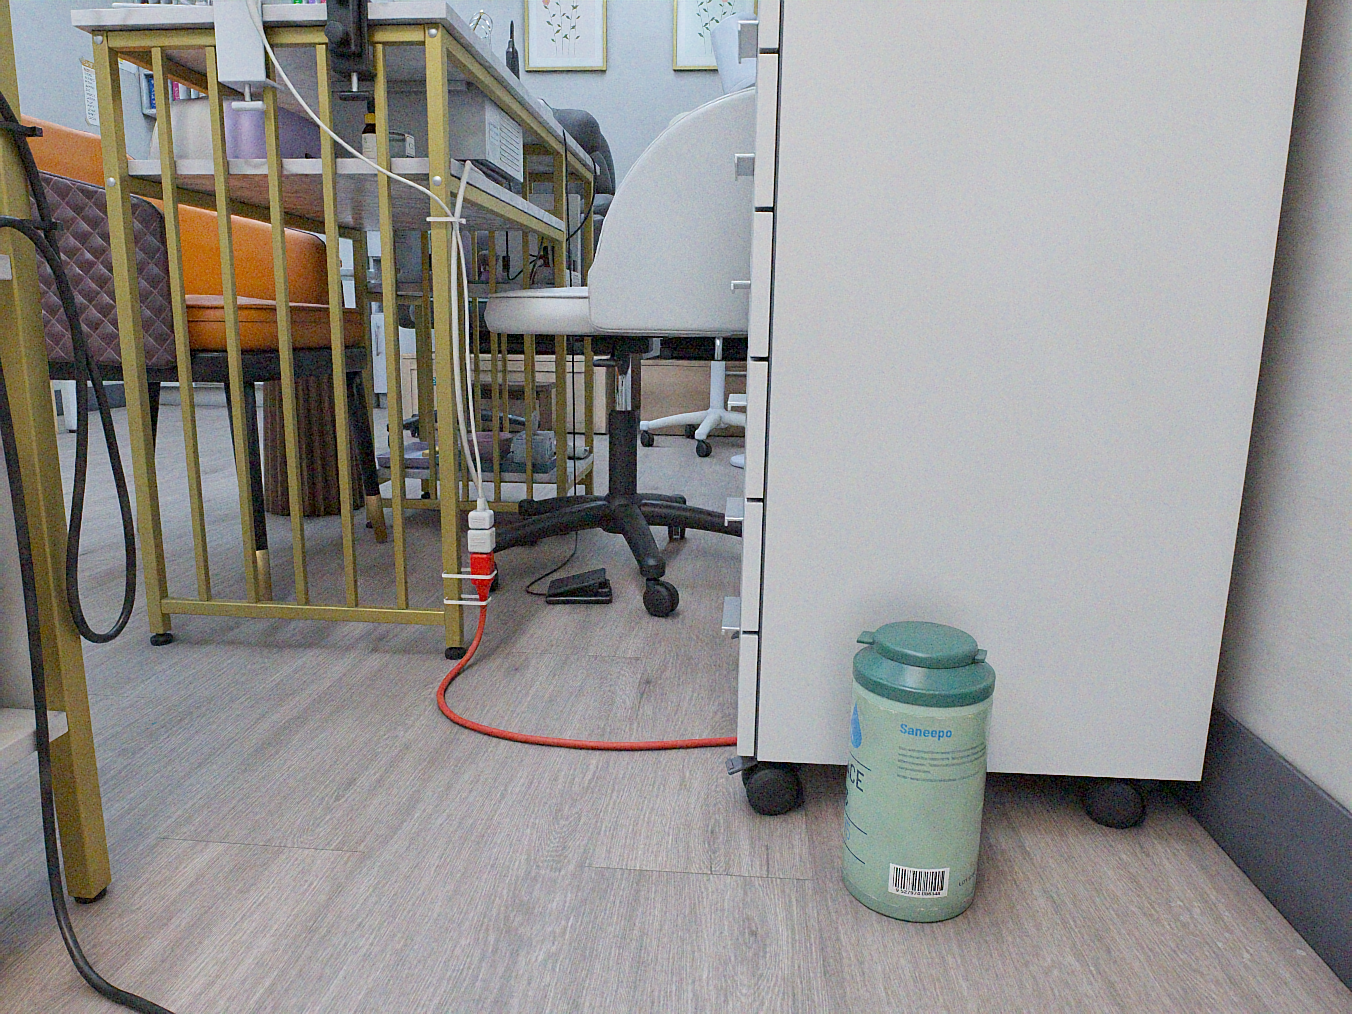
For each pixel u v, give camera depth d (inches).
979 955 24.86
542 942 25.16
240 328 50.31
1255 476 29.22
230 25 40.22
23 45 144.97
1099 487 28.18
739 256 51.42
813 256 27.51
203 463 106.74
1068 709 29.66
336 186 46.90
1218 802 30.37
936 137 26.57
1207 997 23.30
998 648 29.45
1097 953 24.97
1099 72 25.88
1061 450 28.06
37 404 23.61
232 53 40.45
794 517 29.13
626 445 61.40
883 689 25.41
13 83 22.42
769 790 31.50
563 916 26.29
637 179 49.56
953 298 27.43
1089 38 25.73
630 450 61.60
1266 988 23.62
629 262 50.71
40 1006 22.32
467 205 54.09
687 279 50.86
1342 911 23.92
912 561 29.11
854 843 27.07
